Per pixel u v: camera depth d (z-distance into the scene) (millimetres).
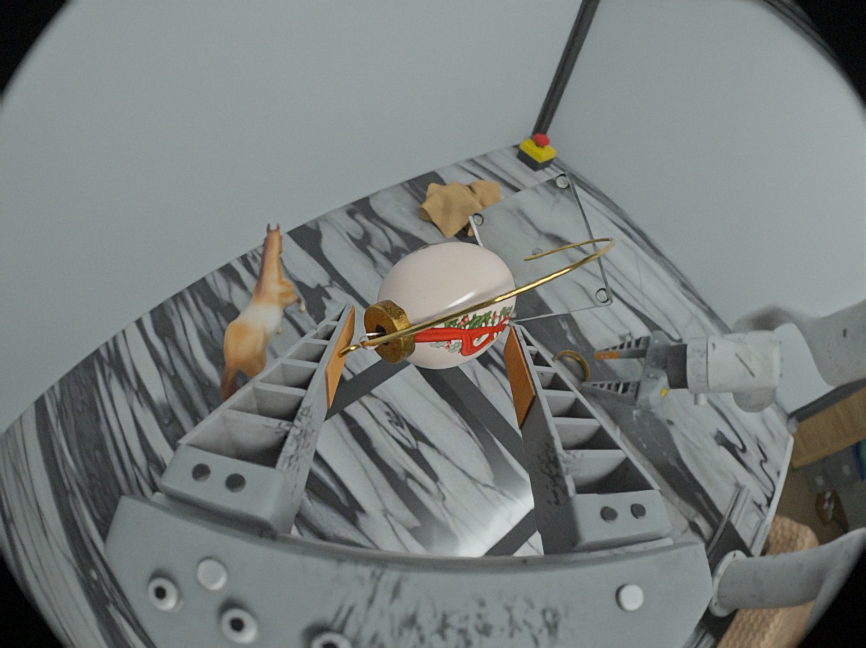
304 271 554
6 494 222
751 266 568
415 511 405
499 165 789
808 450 1083
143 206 345
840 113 211
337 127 486
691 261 705
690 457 489
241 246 537
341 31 347
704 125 505
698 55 415
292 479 73
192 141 336
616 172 756
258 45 294
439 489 424
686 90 490
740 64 351
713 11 316
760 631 411
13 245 196
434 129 630
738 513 409
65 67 132
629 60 547
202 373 442
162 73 237
